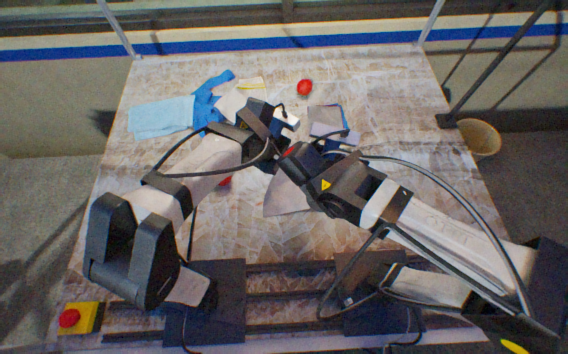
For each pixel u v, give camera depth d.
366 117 0.939
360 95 0.989
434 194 0.796
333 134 0.422
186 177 0.337
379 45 1.223
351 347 0.621
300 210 0.779
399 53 1.095
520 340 0.273
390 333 0.608
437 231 0.295
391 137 0.897
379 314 0.626
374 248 0.724
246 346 0.625
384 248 0.724
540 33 1.211
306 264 0.691
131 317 0.655
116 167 0.859
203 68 1.072
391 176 0.827
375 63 1.069
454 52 1.280
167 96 1.003
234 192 0.810
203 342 0.605
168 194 0.308
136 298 0.288
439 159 0.853
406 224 0.308
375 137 0.898
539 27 1.184
